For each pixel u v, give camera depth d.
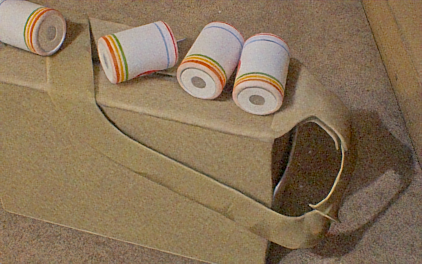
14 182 0.836
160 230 0.829
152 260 0.855
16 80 0.700
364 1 1.204
